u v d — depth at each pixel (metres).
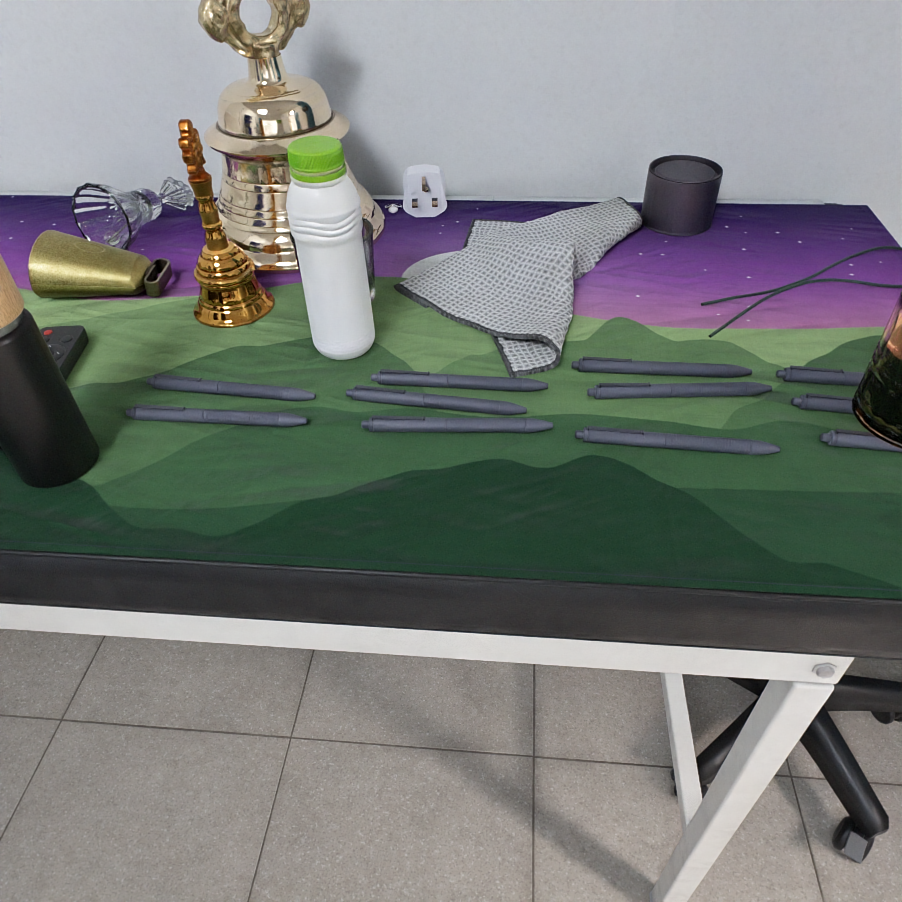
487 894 0.970
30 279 0.647
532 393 0.559
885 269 0.688
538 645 0.517
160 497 0.485
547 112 0.797
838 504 0.464
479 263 0.686
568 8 0.726
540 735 1.132
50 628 0.564
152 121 0.843
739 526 0.453
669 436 0.501
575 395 0.556
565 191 0.856
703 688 1.184
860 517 0.456
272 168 0.676
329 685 1.206
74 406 0.485
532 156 0.831
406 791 1.074
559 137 0.814
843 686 1.052
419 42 0.760
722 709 1.156
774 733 0.570
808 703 0.533
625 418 0.534
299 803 1.065
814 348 0.594
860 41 0.723
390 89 0.795
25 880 0.998
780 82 0.755
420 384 0.563
